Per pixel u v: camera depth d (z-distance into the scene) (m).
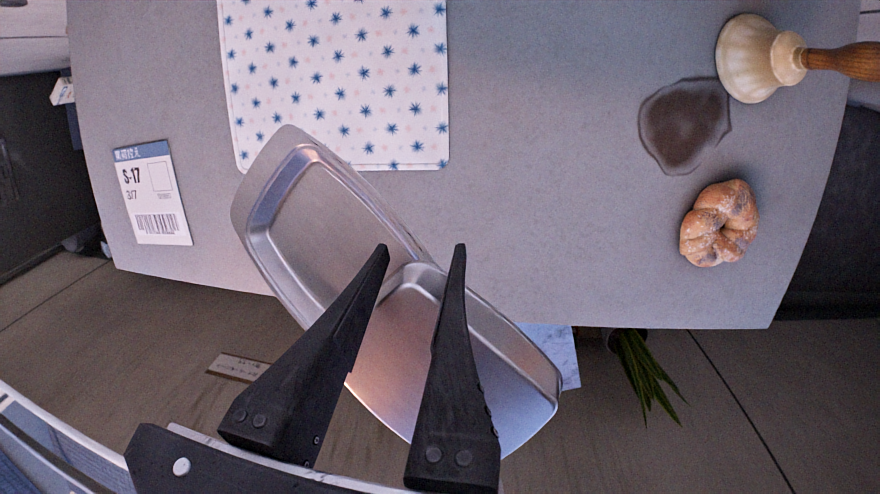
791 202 0.271
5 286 1.293
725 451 0.728
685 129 0.268
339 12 0.271
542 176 0.306
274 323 1.297
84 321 1.163
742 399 0.886
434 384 0.097
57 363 0.923
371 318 0.161
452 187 0.322
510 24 0.260
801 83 0.226
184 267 0.409
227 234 0.378
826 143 0.240
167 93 0.320
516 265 0.344
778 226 0.284
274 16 0.278
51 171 1.155
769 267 0.302
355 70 0.290
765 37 0.191
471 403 0.089
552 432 0.876
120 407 0.829
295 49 0.288
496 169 0.310
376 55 0.283
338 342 0.122
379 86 0.293
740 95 0.239
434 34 0.270
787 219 0.279
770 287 0.311
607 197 0.305
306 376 0.105
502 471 0.773
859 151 0.981
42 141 1.086
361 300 0.144
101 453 0.731
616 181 0.298
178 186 0.363
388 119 0.304
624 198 0.302
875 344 0.971
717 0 0.218
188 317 1.282
